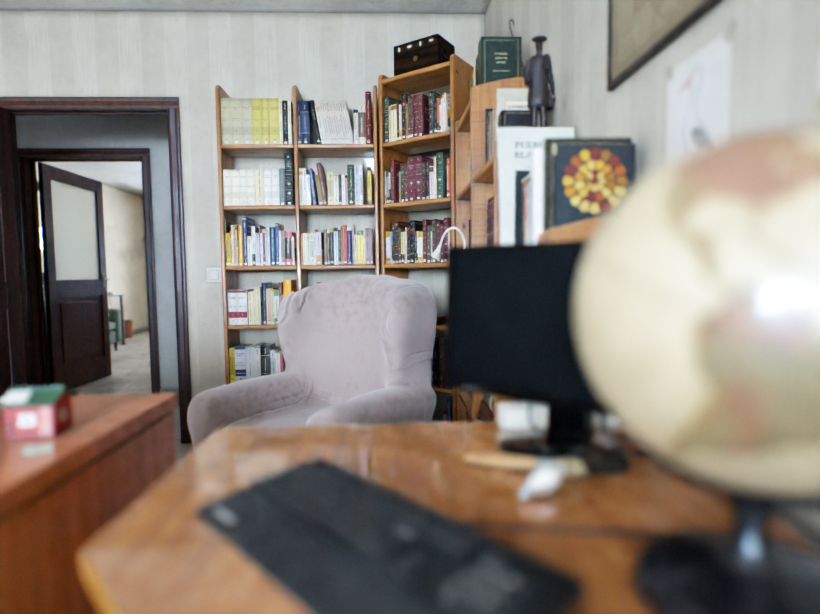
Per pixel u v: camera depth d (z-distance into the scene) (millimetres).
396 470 829
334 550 563
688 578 474
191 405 1999
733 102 923
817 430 343
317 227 3194
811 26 752
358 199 2948
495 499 719
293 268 2950
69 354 4802
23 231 4308
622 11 1320
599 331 444
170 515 683
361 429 1052
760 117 857
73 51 3066
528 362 908
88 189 5143
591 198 1242
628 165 1241
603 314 436
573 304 851
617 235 439
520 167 1651
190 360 3213
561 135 1664
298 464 782
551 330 878
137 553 590
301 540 589
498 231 1717
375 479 794
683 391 381
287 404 2243
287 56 3120
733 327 349
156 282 4398
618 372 430
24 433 917
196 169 3140
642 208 426
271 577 536
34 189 4399
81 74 3076
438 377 2809
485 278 967
